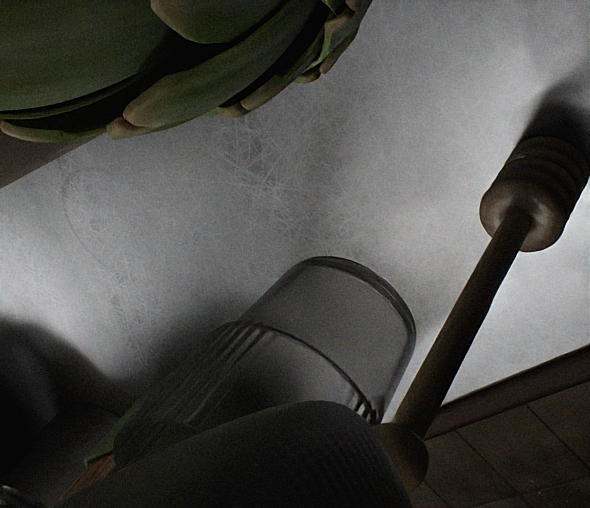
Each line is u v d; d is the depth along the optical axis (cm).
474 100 21.1
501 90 20.6
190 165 27.7
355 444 6.7
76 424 40.3
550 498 169.2
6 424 47.7
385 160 23.5
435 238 24.3
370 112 22.8
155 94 11.8
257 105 14.4
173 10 10.6
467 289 17.1
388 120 22.7
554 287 23.3
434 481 185.2
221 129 26.0
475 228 23.4
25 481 37.7
